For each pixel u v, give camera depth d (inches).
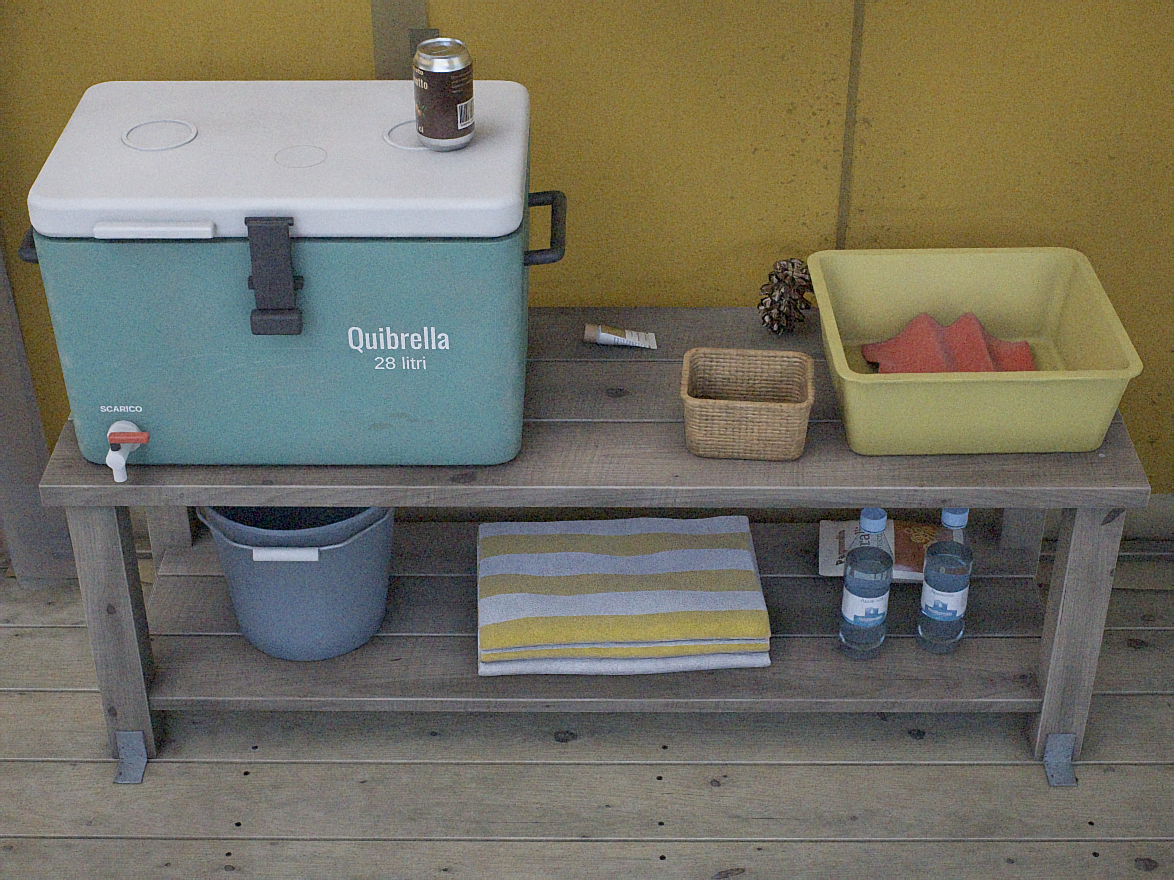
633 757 98.52
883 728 100.34
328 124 87.43
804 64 97.41
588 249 103.26
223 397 86.51
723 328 99.80
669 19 96.17
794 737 99.77
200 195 81.36
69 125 87.55
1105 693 102.76
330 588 95.67
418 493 88.00
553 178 100.94
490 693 96.70
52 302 84.07
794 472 88.75
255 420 87.22
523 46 96.90
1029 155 100.16
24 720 100.80
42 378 108.08
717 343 98.52
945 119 99.10
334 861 92.39
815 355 97.53
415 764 98.36
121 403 86.72
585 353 97.69
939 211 101.99
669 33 96.58
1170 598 109.49
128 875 91.58
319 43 96.79
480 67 97.48
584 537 102.95
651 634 96.78
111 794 96.20
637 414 92.89
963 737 99.75
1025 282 97.05
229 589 98.58
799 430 88.30
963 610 98.20
